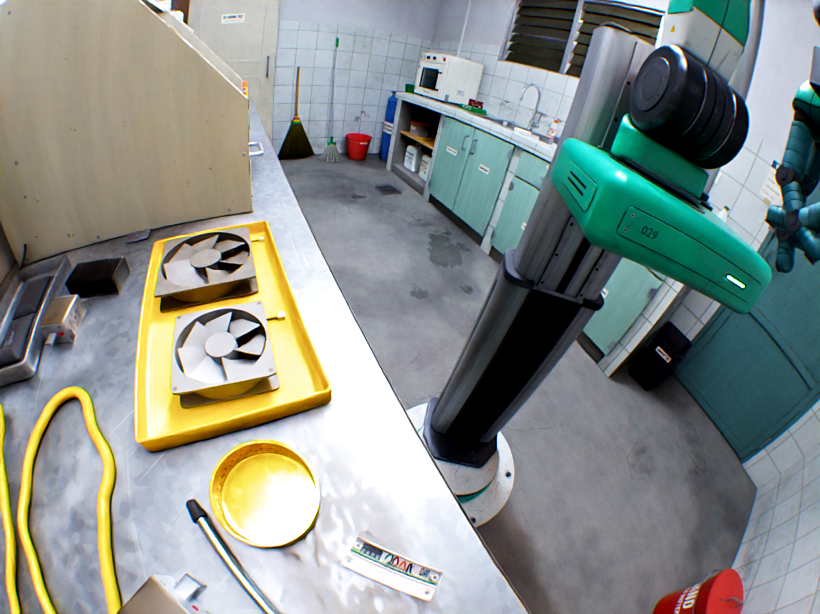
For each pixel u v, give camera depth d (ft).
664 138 0.764
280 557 0.515
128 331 0.847
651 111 0.727
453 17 7.885
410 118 9.152
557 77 5.791
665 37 0.612
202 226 1.396
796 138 0.228
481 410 2.643
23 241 0.824
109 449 0.540
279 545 0.491
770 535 1.551
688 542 2.409
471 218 7.077
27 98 0.464
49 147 0.700
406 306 5.186
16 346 0.567
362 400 0.873
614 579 2.211
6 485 0.270
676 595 1.661
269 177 1.966
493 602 0.494
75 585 0.239
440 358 4.476
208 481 0.600
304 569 0.506
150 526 0.463
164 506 0.514
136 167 1.065
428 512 0.660
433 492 0.702
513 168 5.704
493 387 2.406
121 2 0.501
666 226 0.733
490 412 2.637
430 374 4.232
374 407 0.863
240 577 0.424
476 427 2.844
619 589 2.097
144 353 0.777
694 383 4.569
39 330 0.656
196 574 0.423
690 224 0.705
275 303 1.081
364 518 0.625
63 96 0.610
